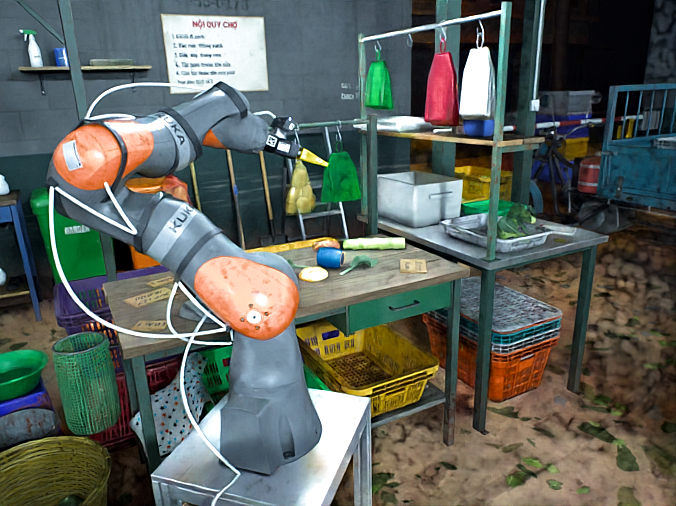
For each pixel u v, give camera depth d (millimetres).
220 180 4404
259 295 996
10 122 3614
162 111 1163
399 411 2045
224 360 2436
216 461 1143
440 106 2122
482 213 2483
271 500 1028
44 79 3640
